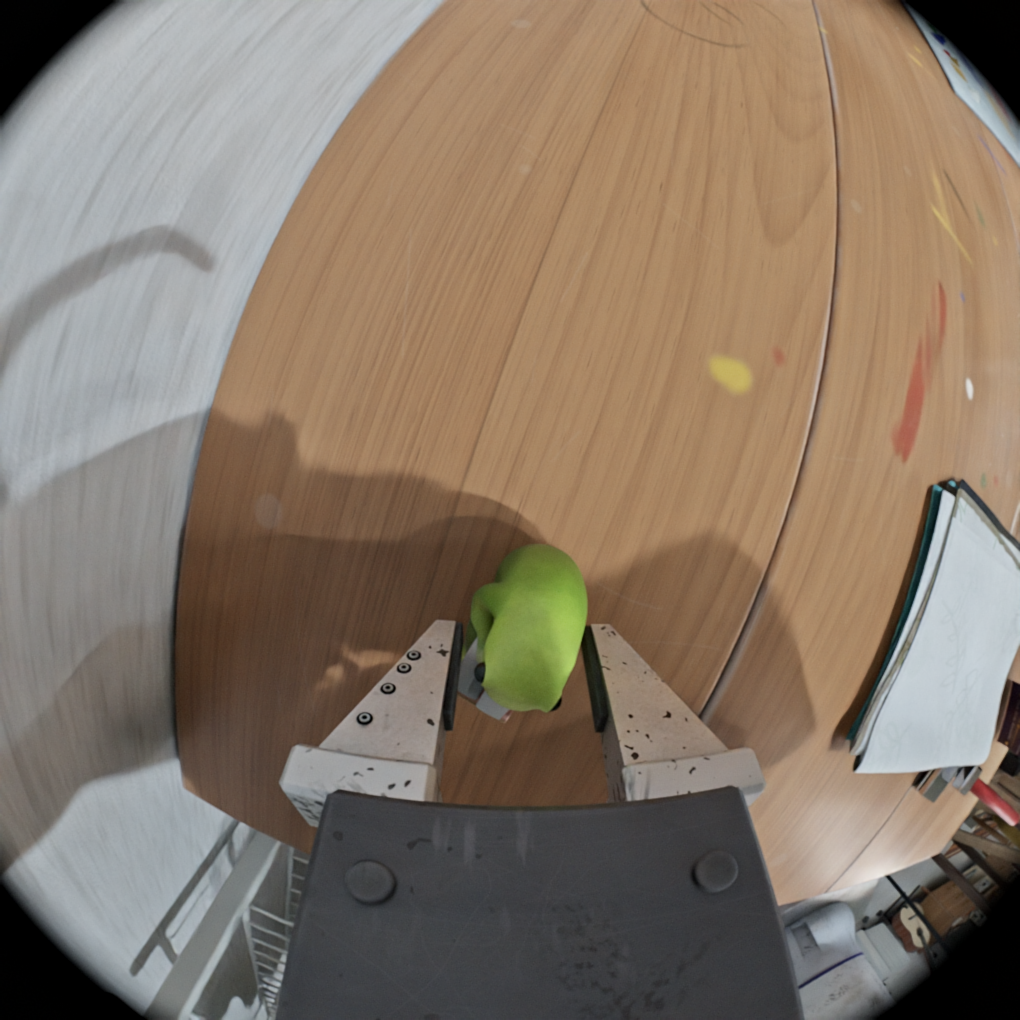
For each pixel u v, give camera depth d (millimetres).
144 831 125
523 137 134
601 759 157
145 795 131
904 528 149
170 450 132
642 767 72
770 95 128
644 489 147
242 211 116
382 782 67
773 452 146
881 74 118
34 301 52
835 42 117
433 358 143
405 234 138
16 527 64
